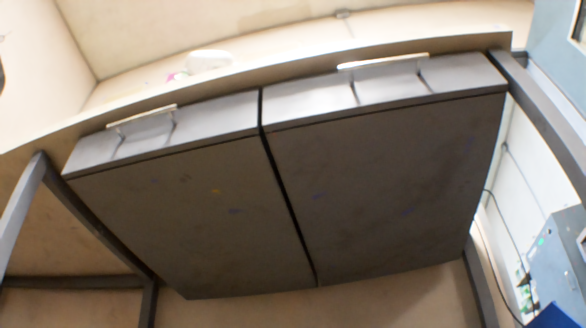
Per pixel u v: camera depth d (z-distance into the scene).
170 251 0.893
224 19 2.627
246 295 1.109
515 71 0.545
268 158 0.654
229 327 1.131
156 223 0.797
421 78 0.586
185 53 2.781
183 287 1.063
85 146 0.714
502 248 4.149
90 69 2.836
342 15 2.536
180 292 1.094
